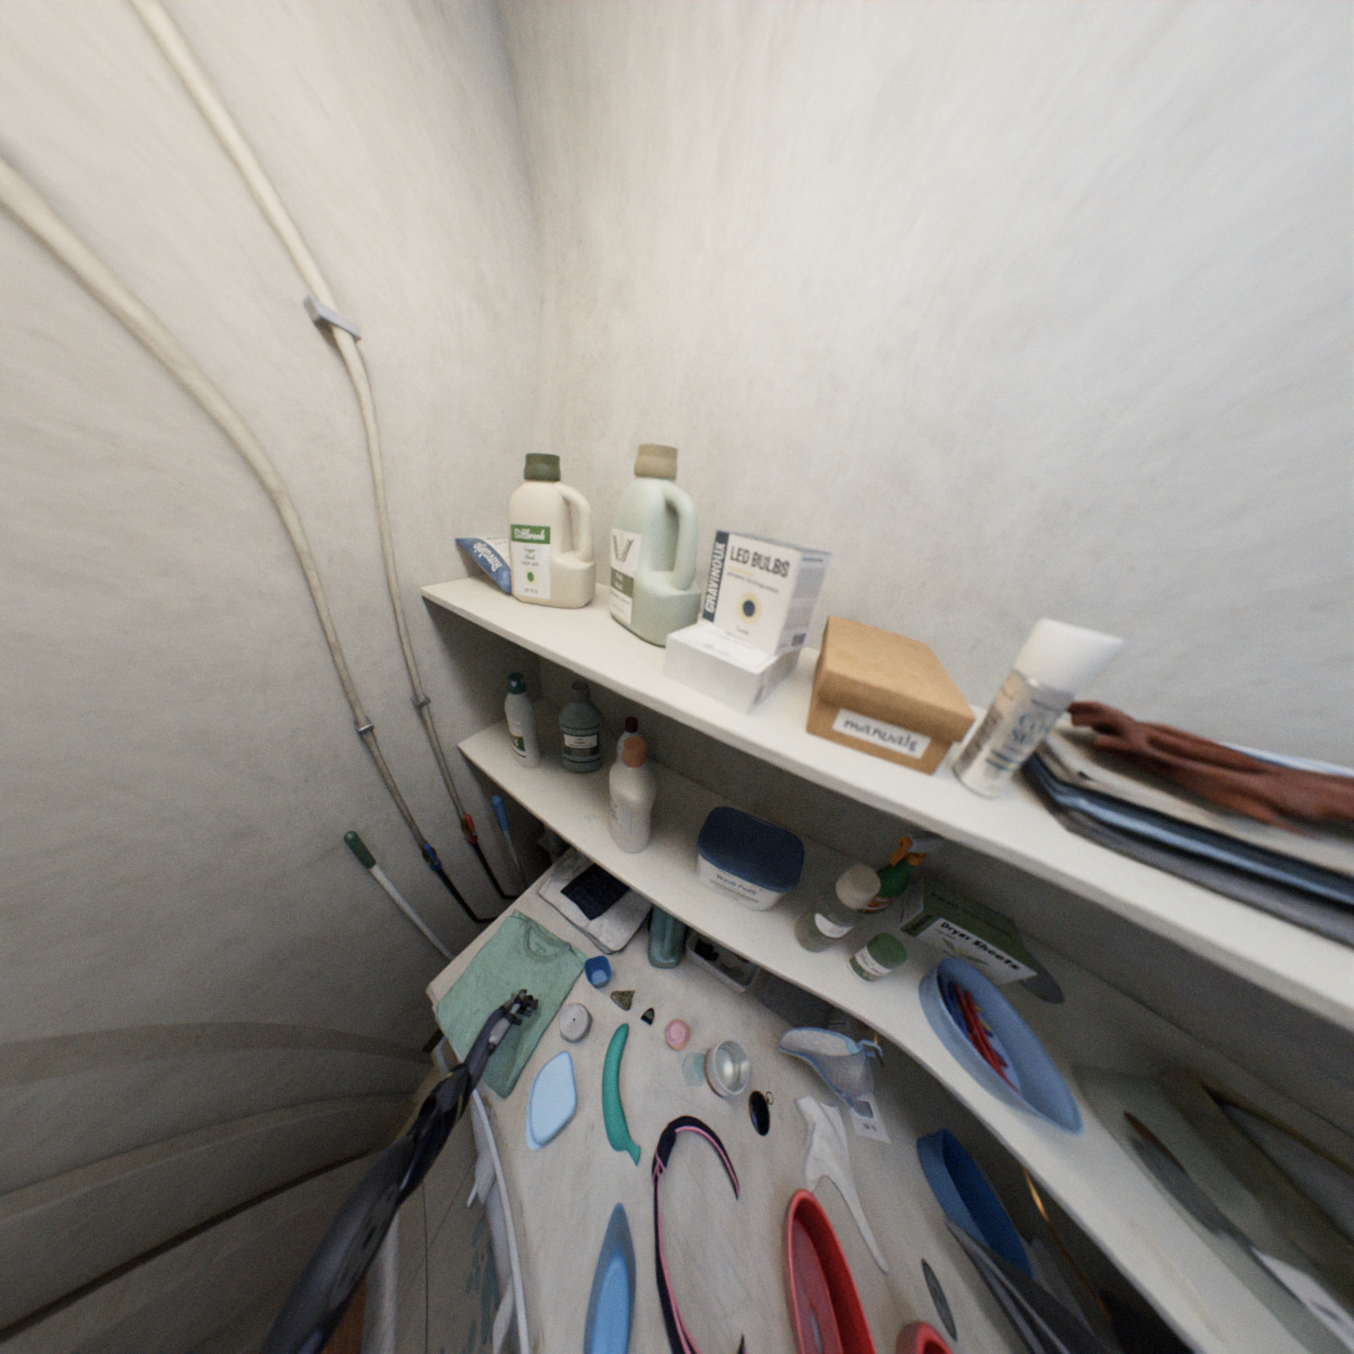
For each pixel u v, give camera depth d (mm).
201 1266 482
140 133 290
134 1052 431
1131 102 242
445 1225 807
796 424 424
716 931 489
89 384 284
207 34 306
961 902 456
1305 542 258
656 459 398
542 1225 441
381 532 463
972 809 242
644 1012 648
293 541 360
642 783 531
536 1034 568
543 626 477
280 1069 564
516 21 417
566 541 529
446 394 478
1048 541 314
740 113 325
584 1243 436
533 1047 549
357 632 503
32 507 283
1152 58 239
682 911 516
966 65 263
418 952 805
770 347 393
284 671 412
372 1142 797
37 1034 396
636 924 828
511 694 684
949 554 385
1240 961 172
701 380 461
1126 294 252
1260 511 259
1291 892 199
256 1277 564
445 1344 750
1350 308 234
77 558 295
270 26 323
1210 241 240
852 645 350
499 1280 532
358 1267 338
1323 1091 399
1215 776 196
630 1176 465
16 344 273
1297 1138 361
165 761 356
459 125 403
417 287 393
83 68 282
